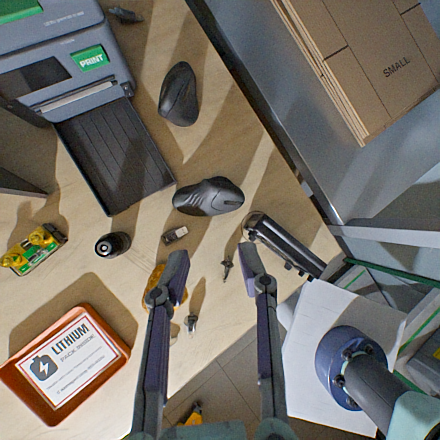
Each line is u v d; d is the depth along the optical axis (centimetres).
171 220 28.8
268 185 32.0
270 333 6.2
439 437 24.8
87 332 25.5
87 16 17.1
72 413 25.3
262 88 32.7
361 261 123.8
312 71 34.7
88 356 25.3
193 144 30.0
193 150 30.0
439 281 84.0
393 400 30.1
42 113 23.0
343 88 32.5
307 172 34.5
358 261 123.0
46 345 24.5
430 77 36.3
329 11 32.7
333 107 35.1
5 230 24.9
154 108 29.2
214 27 33.3
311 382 42.0
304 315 42.5
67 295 25.8
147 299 8.2
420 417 26.0
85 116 26.9
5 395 24.1
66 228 26.2
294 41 34.3
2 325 24.4
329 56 32.3
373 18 34.4
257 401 118.0
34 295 25.1
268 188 32.0
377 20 34.6
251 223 27.6
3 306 24.5
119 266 27.2
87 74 21.9
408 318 77.7
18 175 25.5
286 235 25.7
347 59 33.0
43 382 24.2
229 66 72.0
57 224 26.0
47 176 26.1
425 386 68.6
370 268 120.0
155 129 29.0
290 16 33.3
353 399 38.0
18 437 24.1
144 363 5.8
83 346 25.3
